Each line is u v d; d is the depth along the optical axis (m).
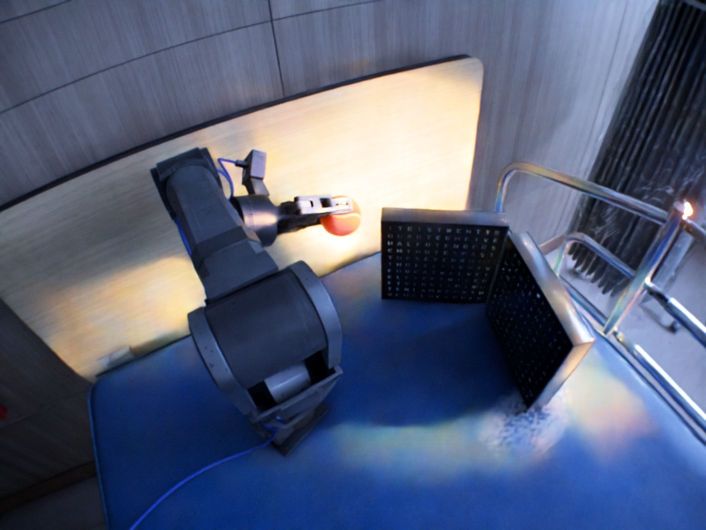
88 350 0.704
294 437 0.573
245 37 0.612
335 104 0.646
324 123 0.660
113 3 0.475
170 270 0.693
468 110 0.798
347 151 0.721
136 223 0.602
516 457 0.535
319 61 0.705
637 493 0.472
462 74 0.729
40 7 0.426
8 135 0.505
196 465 0.549
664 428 0.533
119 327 0.711
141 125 0.619
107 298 0.658
